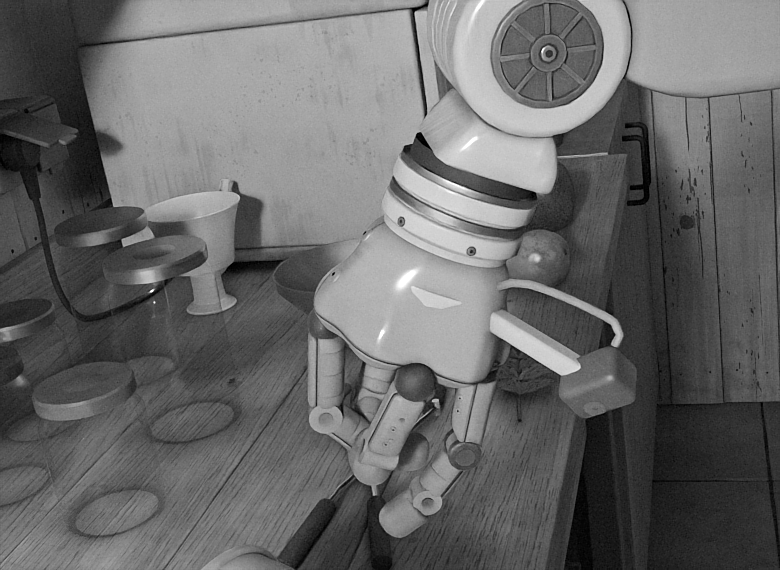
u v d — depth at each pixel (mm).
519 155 425
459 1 410
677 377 2683
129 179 1257
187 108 1203
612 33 408
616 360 421
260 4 1136
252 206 1225
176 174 1237
